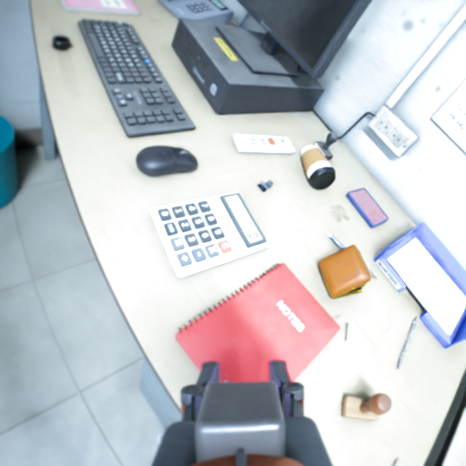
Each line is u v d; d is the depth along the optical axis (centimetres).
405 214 85.8
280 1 68.3
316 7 63.2
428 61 71.8
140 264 36.1
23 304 65.5
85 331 73.4
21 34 66.5
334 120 93.4
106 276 32.4
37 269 73.9
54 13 53.2
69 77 46.4
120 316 83.1
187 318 35.6
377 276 62.3
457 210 78.1
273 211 57.7
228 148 61.6
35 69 77.5
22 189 83.8
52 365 61.7
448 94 72.9
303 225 60.0
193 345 32.8
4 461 40.1
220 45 69.6
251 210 54.6
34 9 49.8
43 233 81.3
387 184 88.1
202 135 59.4
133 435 63.6
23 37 67.6
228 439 8.3
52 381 59.3
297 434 11.0
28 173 88.4
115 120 47.9
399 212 84.6
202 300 38.4
